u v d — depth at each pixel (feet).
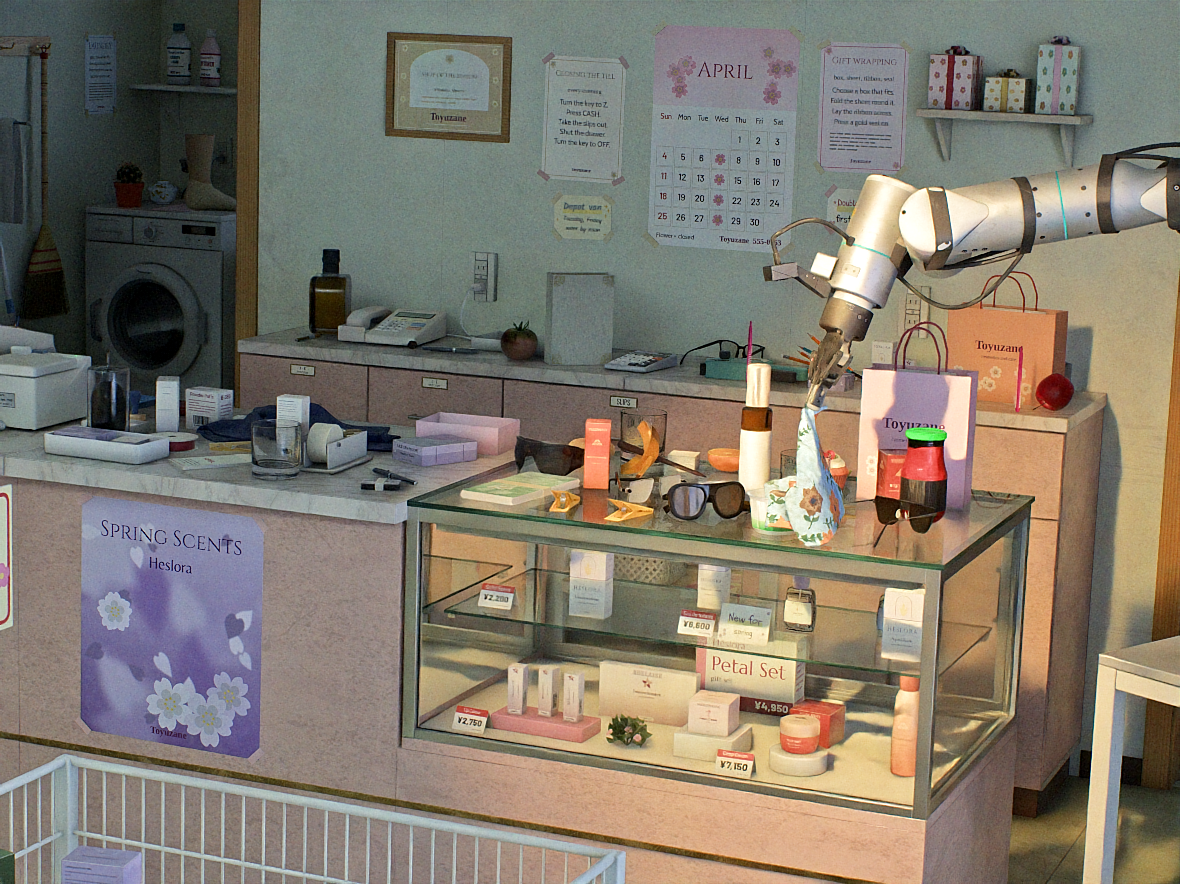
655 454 13.848
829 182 18.750
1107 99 17.847
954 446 13.334
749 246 19.068
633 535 12.615
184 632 13.763
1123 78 17.781
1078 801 18.080
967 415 13.285
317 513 13.170
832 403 17.545
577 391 18.314
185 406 15.445
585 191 19.539
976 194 11.995
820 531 12.326
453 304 20.140
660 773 12.756
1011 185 11.983
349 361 19.014
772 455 17.791
